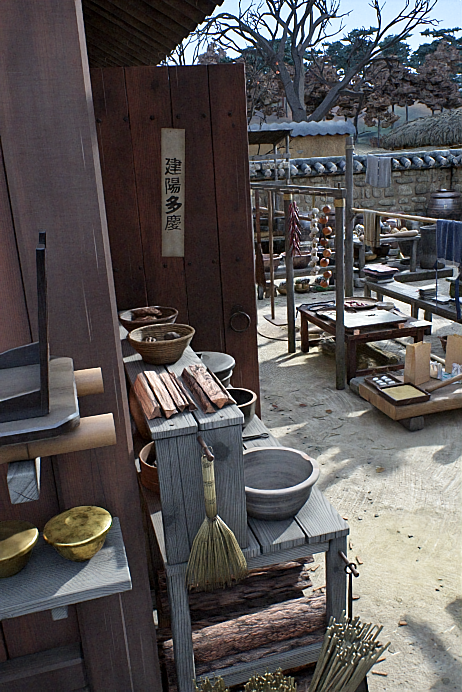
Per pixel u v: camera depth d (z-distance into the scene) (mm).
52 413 911
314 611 1751
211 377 1622
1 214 1200
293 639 1760
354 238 8239
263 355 5521
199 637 1678
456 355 4181
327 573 1674
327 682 1304
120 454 1339
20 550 1134
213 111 2556
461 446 3635
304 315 5411
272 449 1808
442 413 4100
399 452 3609
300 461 1767
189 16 4471
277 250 10441
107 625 1452
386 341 5712
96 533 1171
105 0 5185
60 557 1224
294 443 3802
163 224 2647
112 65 7348
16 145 1116
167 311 2153
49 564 1204
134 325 1999
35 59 1086
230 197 2670
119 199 2586
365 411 4206
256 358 2909
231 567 1561
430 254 8291
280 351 5606
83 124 1136
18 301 1254
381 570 2603
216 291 2777
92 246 1202
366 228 6115
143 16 5067
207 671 1691
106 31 6003
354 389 4508
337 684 1286
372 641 1347
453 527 2867
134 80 2465
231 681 1666
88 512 1231
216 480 1463
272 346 5767
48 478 1378
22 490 892
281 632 1717
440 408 3855
